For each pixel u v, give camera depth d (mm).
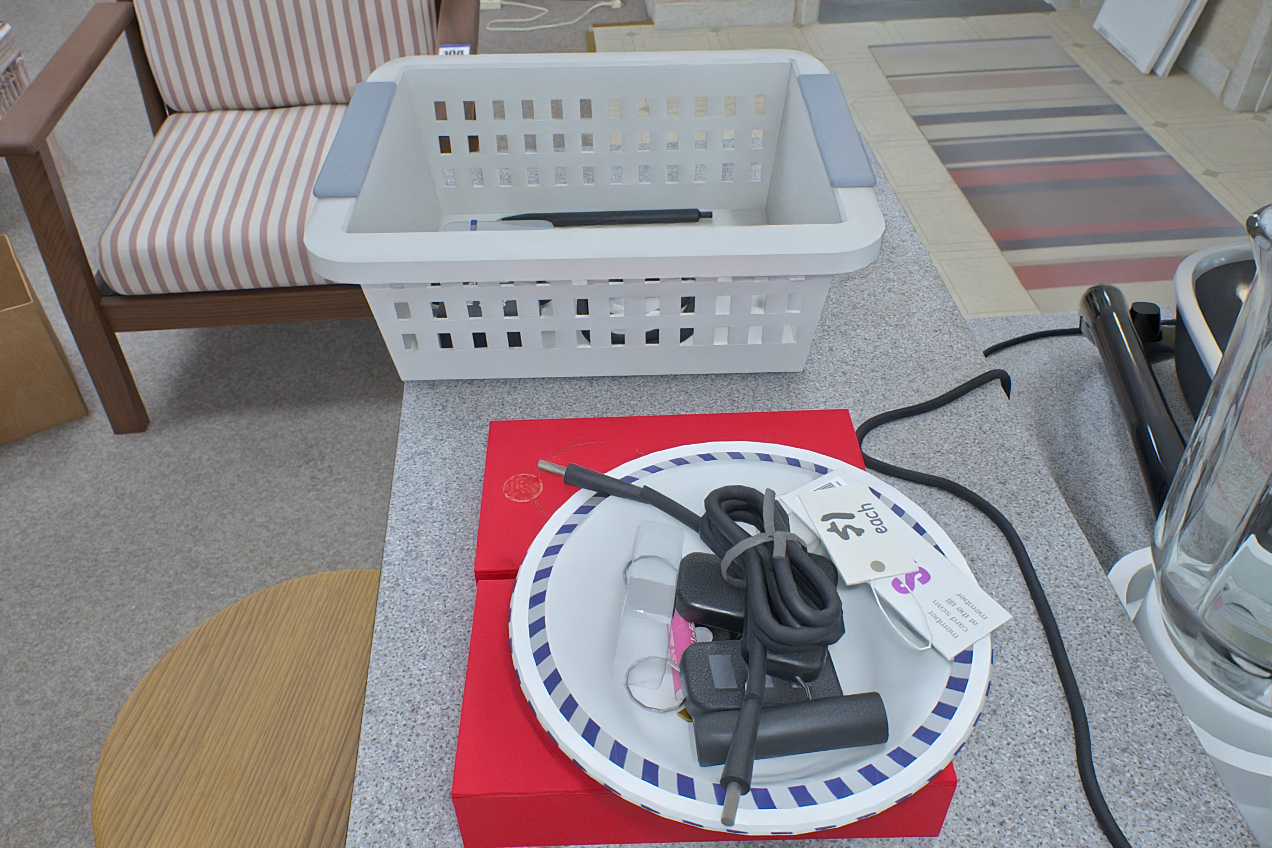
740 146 680
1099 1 3858
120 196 2903
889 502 398
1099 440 781
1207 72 3331
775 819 303
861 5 3913
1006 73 3439
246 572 1883
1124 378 676
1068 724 416
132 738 801
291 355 2360
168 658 854
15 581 1875
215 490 2040
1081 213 2773
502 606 410
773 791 309
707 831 372
